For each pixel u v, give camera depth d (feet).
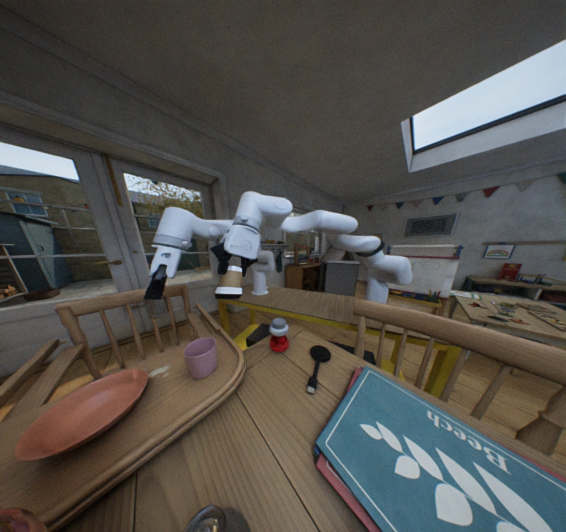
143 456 0.620
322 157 5.459
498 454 0.632
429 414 0.784
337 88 3.096
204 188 5.037
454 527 0.467
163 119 3.504
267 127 4.093
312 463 0.643
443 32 2.294
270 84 3.017
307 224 1.515
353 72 2.814
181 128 3.768
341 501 0.547
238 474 0.613
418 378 1.365
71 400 0.757
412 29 2.262
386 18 2.152
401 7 2.054
